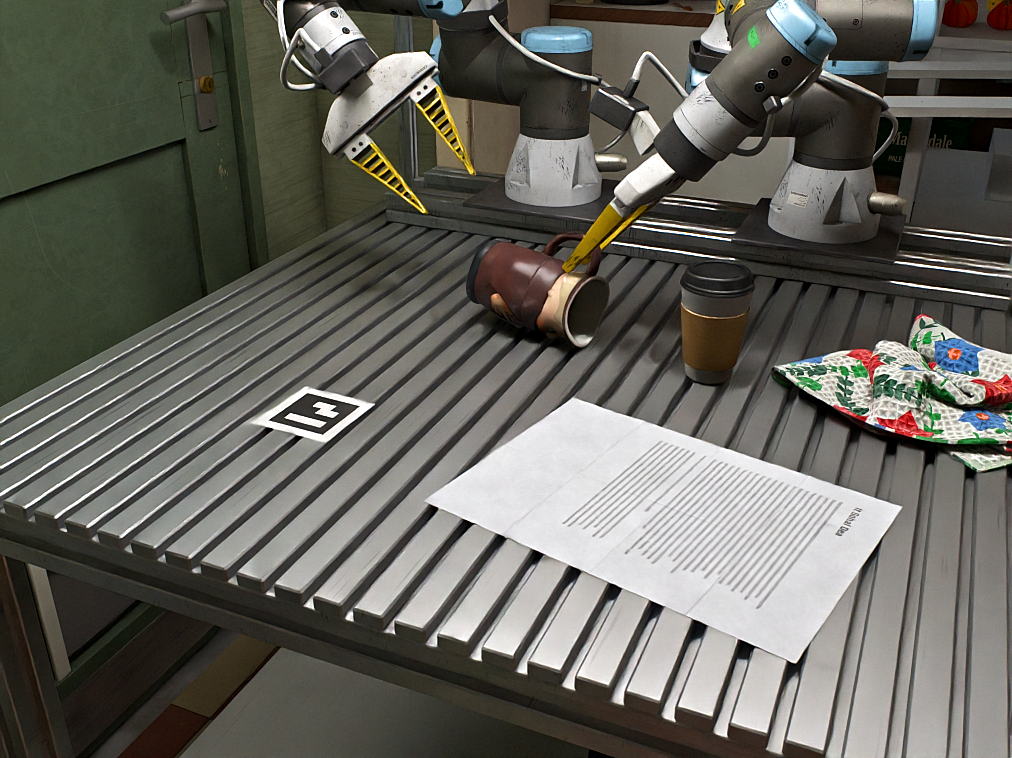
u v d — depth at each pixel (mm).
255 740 1270
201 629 1737
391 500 776
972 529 754
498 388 942
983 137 4818
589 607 662
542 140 1273
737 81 860
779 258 1183
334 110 1047
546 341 1041
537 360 994
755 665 614
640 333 1052
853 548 720
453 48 1289
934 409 871
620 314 1096
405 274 1202
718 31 1102
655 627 645
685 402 916
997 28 2816
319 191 1799
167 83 1424
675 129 904
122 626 1558
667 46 2526
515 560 707
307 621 700
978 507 767
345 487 789
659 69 941
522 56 1253
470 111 1630
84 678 1493
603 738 632
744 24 881
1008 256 1186
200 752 1252
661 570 697
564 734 644
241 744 1264
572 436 860
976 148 4850
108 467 815
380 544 723
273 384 946
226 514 756
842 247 1153
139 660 1600
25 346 1295
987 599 670
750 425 879
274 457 840
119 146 1363
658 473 808
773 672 609
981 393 866
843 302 1129
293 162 1711
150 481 798
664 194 959
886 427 848
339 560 716
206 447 854
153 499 774
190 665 1716
